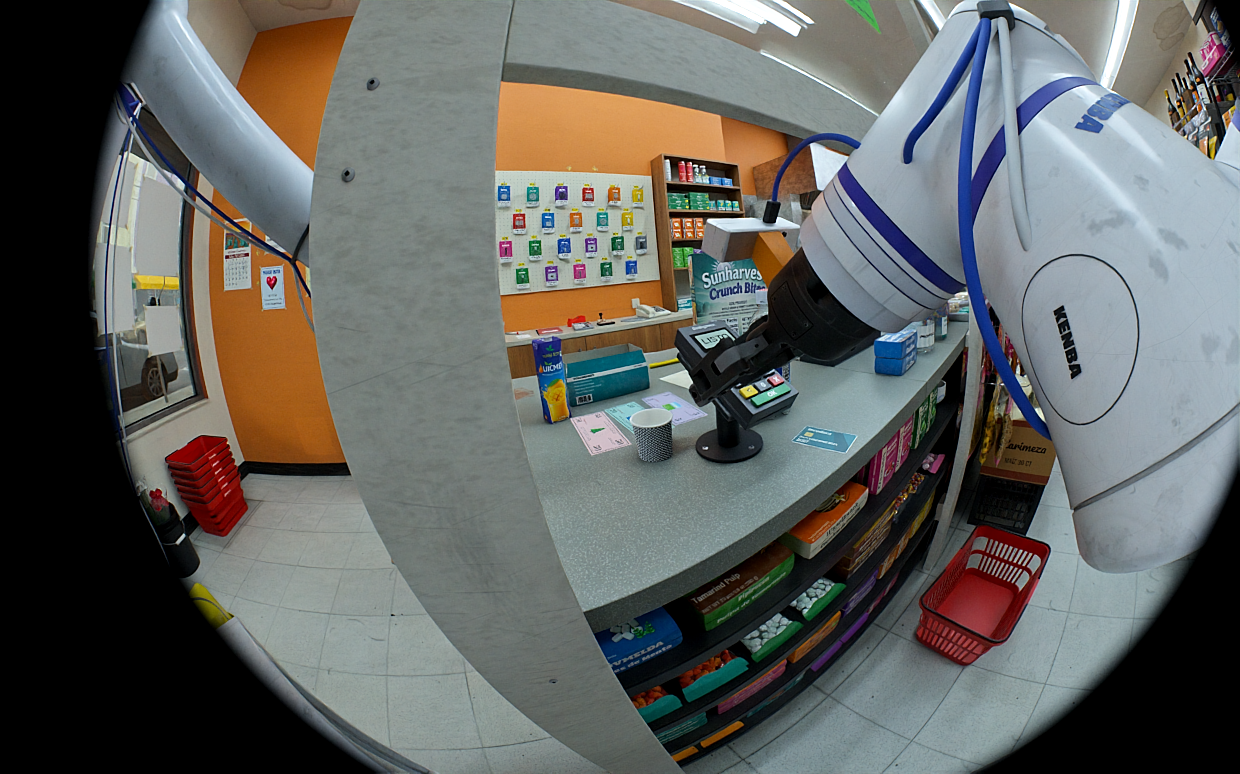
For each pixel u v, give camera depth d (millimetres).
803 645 390
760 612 286
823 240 165
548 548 126
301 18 1001
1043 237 55
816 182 3545
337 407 85
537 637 109
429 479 103
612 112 2530
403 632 424
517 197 2101
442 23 114
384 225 104
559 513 297
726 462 394
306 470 1059
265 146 139
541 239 2182
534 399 671
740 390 367
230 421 711
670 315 2368
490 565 109
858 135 319
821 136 179
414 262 111
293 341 1180
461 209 123
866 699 286
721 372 206
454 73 120
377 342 100
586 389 645
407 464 99
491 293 129
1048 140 53
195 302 583
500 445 124
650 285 2631
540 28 146
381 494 88
